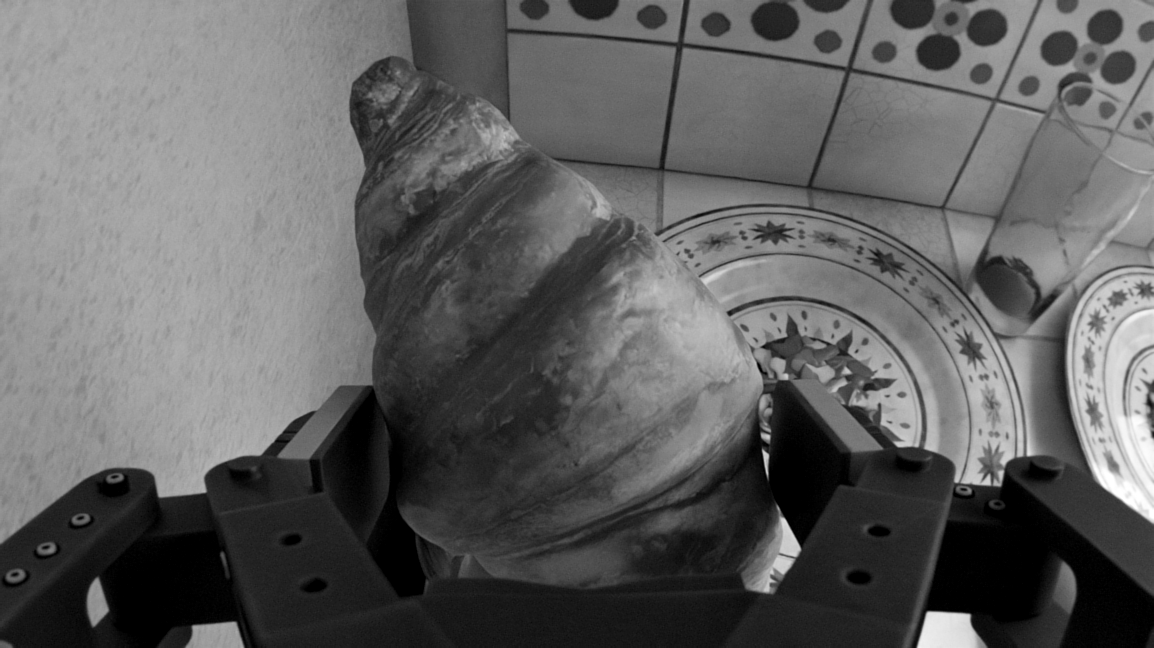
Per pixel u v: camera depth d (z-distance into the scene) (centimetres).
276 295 27.9
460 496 11.3
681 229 45.6
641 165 51.7
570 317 10.7
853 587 5.8
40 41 12.5
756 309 44.4
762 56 43.3
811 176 51.2
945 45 39.9
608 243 11.5
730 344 11.8
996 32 38.3
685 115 47.6
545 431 10.6
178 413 21.0
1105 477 36.8
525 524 11.3
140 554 8.5
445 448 11.1
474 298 11.2
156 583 8.6
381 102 11.7
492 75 47.8
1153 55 36.4
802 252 45.5
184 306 20.9
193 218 20.8
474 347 11.3
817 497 11.1
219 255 22.8
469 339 11.3
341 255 35.0
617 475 10.9
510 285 11.2
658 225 49.3
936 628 34.9
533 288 11.2
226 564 7.2
